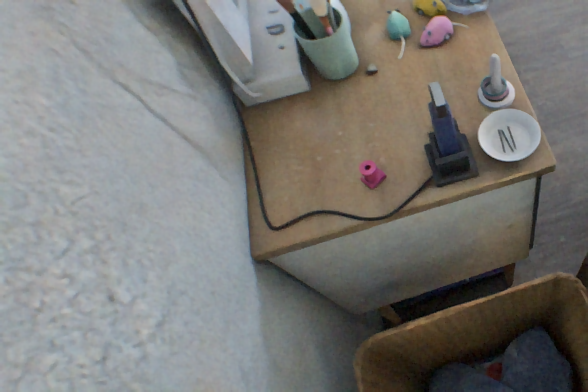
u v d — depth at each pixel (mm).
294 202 665
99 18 458
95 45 440
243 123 610
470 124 728
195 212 525
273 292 665
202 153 582
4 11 348
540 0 1960
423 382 1209
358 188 675
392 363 923
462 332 941
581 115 1672
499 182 682
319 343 785
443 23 791
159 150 492
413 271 918
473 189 675
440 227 775
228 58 668
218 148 630
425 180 681
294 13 686
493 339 1122
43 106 357
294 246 641
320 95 758
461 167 663
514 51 1823
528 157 698
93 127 404
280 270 714
